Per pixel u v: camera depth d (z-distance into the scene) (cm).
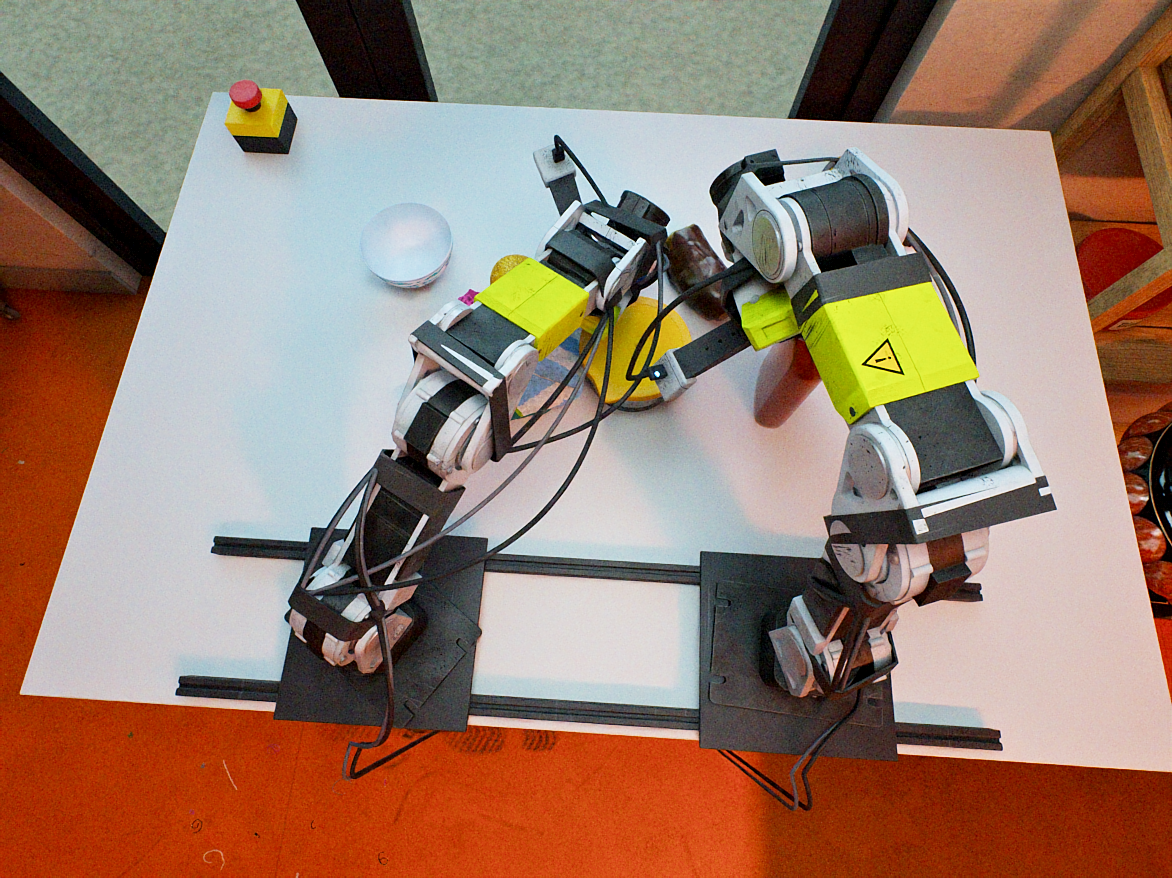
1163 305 110.3
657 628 70.7
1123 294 89.2
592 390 79.9
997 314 83.2
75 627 70.8
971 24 89.3
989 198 89.0
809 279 36.9
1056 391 79.8
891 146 91.9
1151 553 97.4
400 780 138.0
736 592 68.5
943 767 138.8
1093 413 78.8
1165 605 122.1
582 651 70.0
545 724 67.6
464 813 136.0
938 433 33.3
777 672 60.6
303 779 138.1
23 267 167.6
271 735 140.9
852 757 64.2
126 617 71.2
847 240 36.8
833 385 36.8
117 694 68.6
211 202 88.9
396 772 138.5
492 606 71.5
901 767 138.8
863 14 95.9
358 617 52.5
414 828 135.1
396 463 52.1
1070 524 74.4
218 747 140.1
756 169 42.9
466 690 66.3
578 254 55.6
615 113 93.9
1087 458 77.0
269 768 138.8
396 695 65.3
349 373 80.6
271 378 80.4
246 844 134.2
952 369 34.1
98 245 162.4
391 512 53.2
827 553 45.1
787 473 76.4
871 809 136.2
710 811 136.1
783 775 138.3
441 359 46.4
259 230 87.5
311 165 90.9
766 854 133.6
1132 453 102.0
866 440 33.4
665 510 75.0
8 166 137.1
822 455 77.1
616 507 75.1
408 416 49.1
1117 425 151.1
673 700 68.4
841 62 103.8
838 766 138.8
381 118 93.6
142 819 135.7
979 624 70.9
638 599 71.7
